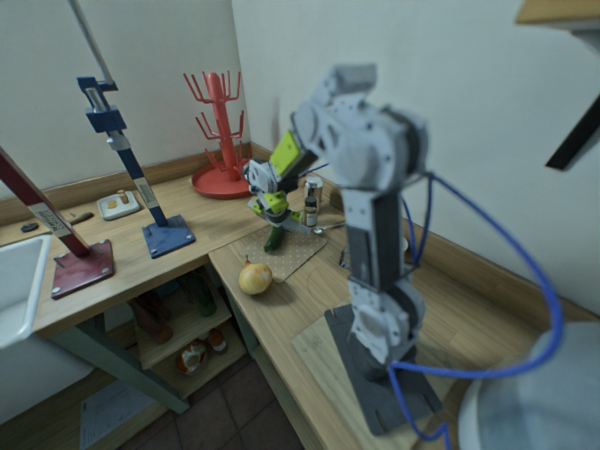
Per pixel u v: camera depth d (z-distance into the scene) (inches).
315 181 28.29
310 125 9.76
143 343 32.11
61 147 30.52
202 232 28.50
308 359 15.99
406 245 23.32
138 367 29.24
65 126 29.74
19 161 28.85
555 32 12.04
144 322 34.66
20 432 36.31
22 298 30.63
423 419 13.26
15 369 19.33
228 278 22.52
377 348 13.06
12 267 28.28
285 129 35.64
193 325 34.10
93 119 17.59
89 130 31.34
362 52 20.83
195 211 32.40
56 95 27.91
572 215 14.24
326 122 9.05
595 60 11.42
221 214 31.64
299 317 19.02
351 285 12.33
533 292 16.97
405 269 12.12
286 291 21.13
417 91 18.47
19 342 18.44
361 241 10.28
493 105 15.14
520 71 13.58
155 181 39.18
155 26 30.06
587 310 15.25
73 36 26.40
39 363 20.34
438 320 18.55
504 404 11.57
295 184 17.25
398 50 18.38
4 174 18.42
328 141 9.39
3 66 24.58
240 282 19.56
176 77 34.18
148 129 35.38
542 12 7.48
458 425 13.34
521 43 13.11
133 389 40.69
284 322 18.69
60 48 26.27
